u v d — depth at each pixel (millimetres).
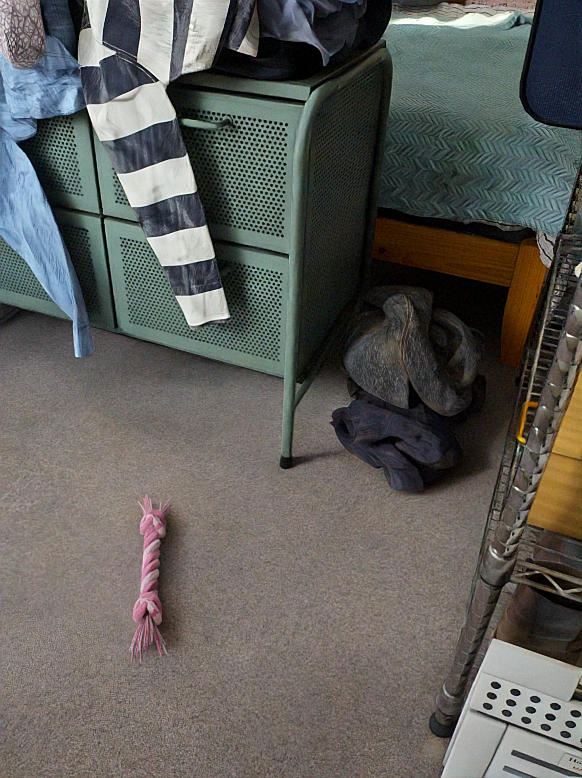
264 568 1182
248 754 932
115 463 1371
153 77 1035
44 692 989
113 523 1248
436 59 1855
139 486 1324
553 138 1421
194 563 1184
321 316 1391
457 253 1595
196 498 1305
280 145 1075
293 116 1040
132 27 1009
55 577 1149
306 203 1132
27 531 1225
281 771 915
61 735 941
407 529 1263
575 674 692
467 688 1019
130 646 1043
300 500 1311
